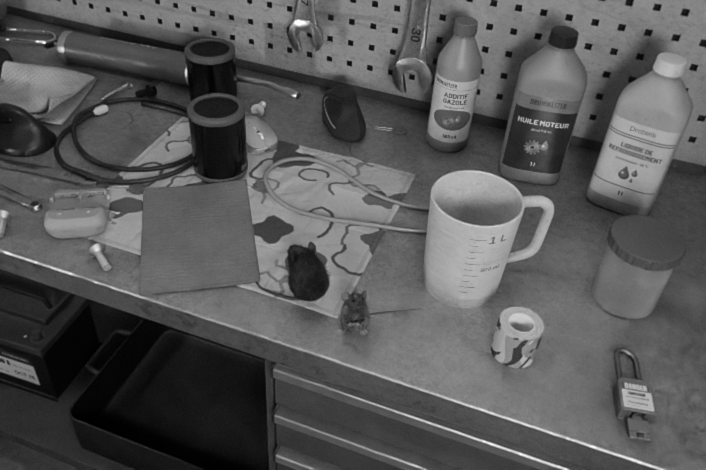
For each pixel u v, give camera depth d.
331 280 0.896
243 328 0.829
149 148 1.099
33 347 1.443
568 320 0.866
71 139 1.110
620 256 0.822
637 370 0.804
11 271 0.930
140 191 1.008
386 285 0.896
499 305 0.879
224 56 1.117
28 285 1.553
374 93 1.246
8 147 1.062
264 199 1.016
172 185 1.030
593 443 0.733
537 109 1.000
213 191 1.015
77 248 0.919
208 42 1.159
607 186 1.017
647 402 0.753
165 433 1.497
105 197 0.986
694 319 0.878
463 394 0.772
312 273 0.833
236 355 1.667
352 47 1.205
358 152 1.123
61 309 1.523
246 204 0.997
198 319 0.844
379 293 0.884
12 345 1.456
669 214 1.041
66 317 1.509
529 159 1.053
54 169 1.038
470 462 0.898
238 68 1.317
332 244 0.949
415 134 1.173
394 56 1.187
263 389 1.597
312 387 0.895
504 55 1.117
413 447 0.923
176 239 0.934
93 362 1.507
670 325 0.868
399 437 0.920
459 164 1.112
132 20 1.338
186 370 1.626
